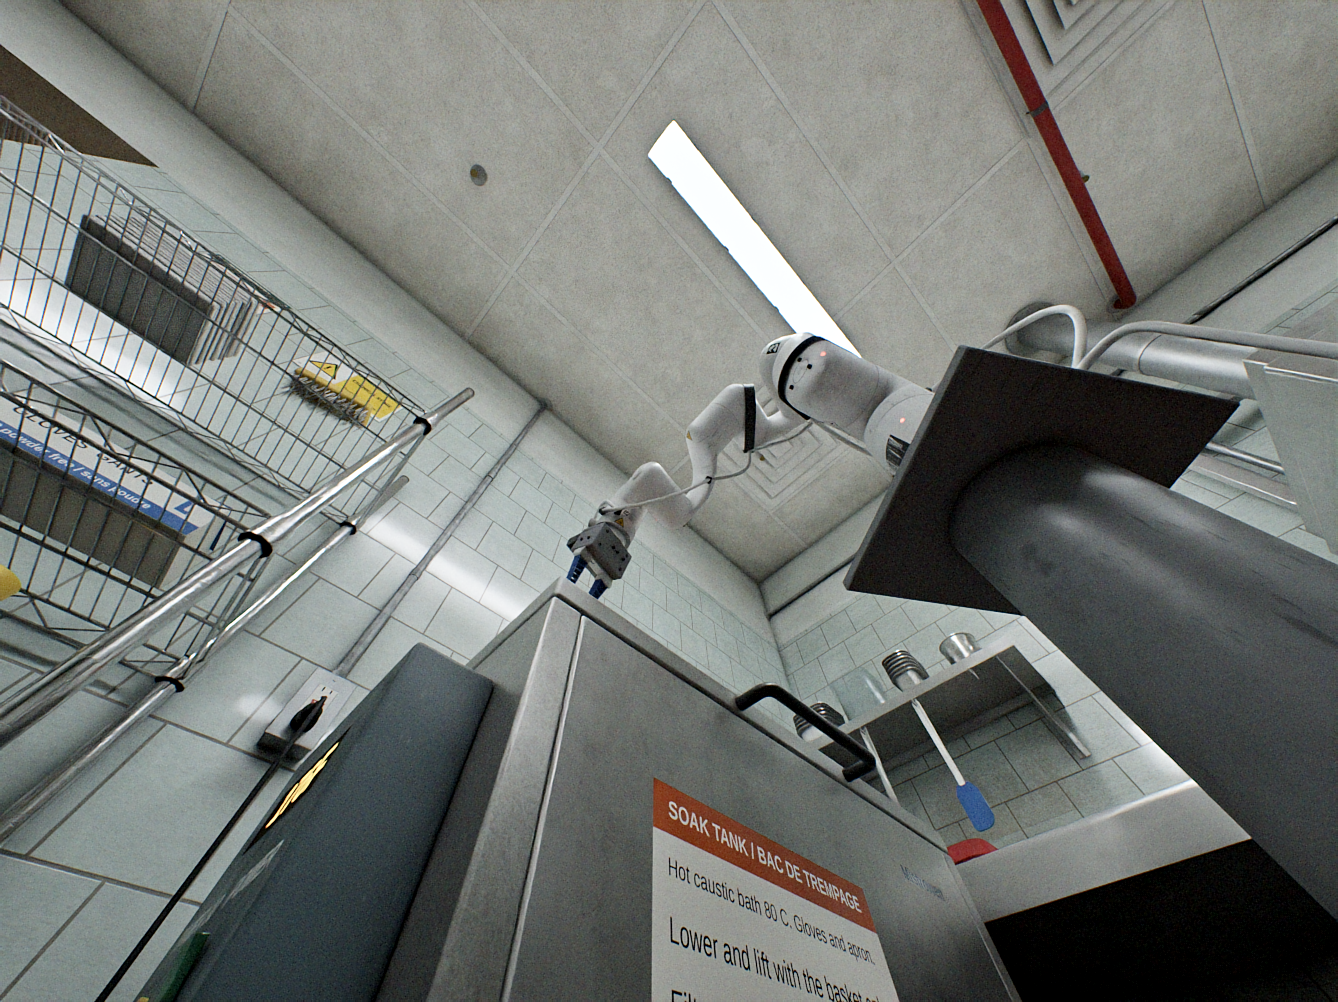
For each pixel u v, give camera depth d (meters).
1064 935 0.777
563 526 1.624
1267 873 0.664
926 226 1.850
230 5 1.519
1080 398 0.308
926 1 1.526
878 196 1.798
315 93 1.633
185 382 0.941
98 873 0.491
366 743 0.276
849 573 0.391
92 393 0.800
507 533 1.372
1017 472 0.311
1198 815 0.582
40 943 0.443
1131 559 0.231
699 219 1.833
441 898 0.225
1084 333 0.347
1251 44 1.584
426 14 1.534
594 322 2.026
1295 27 1.563
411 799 0.274
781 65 1.604
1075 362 0.329
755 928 0.322
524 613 0.439
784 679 2.134
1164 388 0.306
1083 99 1.655
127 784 0.545
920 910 0.497
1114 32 1.566
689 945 0.278
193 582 0.425
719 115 1.671
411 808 0.271
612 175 1.759
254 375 1.080
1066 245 1.887
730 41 1.572
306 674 0.753
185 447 0.854
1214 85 1.637
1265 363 0.898
